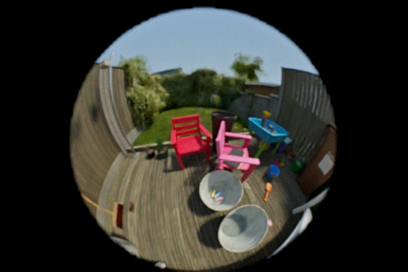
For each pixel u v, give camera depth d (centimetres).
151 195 51.0
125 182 52.2
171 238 19.9
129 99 92.0
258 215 24.6
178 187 63.5
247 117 213.0
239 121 211.6
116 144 68.8
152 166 81.8
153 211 37.9
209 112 282.1
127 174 62.6
